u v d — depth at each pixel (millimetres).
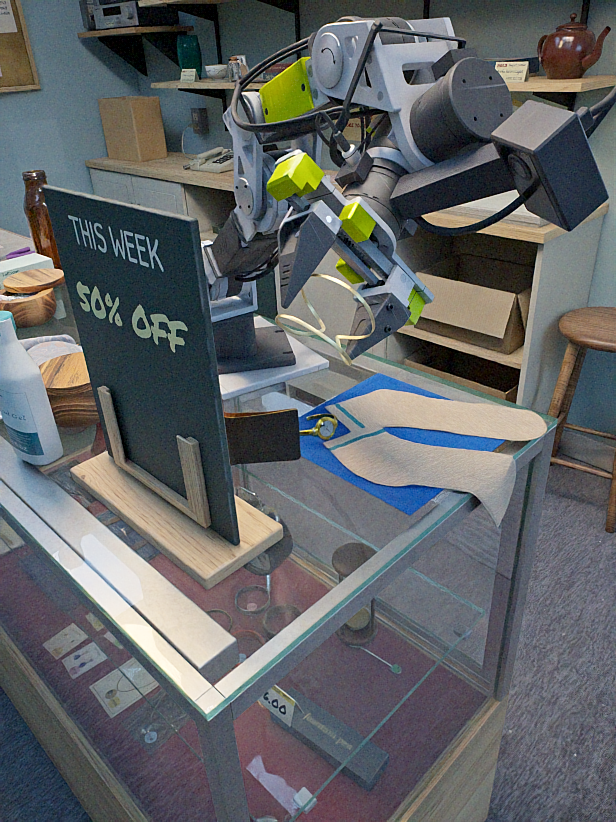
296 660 498
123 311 533
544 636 1637
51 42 2942
